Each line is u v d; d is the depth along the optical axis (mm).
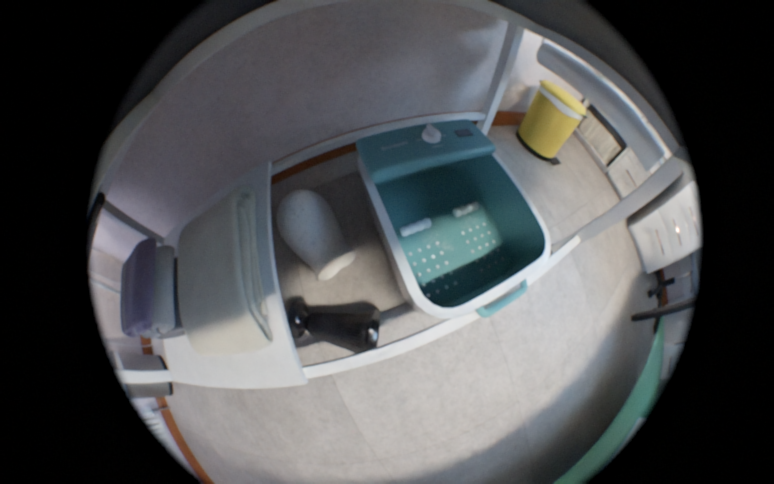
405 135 366
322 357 412
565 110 389
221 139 350
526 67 418
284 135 478
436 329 305
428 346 424
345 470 255
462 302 314
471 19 245
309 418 335
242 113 328
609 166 609
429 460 278
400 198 519
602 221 270
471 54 381
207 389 309
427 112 609
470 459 264
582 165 693
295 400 355
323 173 622
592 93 184
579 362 347
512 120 723
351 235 534
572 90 510
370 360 287
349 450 296
